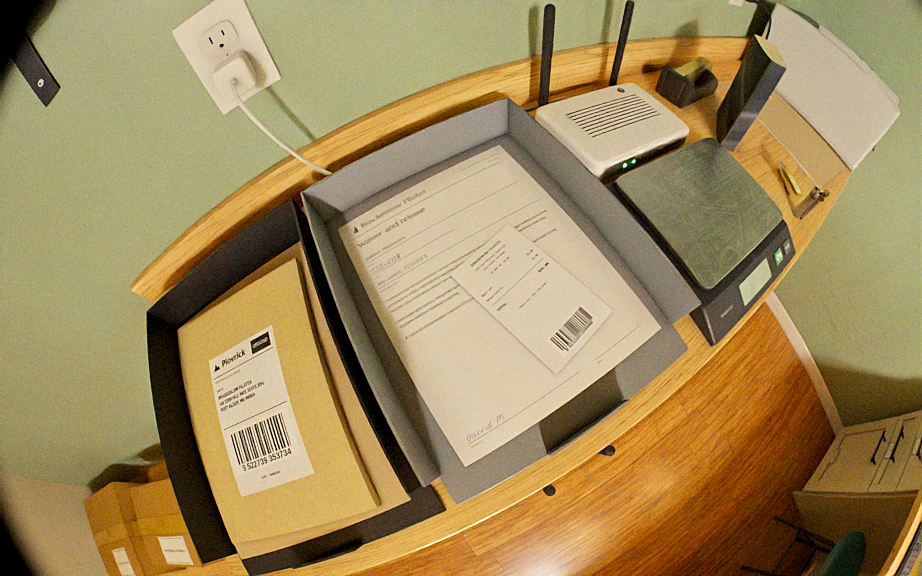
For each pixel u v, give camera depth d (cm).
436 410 27.1
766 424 100.4
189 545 40.1
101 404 33.8
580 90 44.0
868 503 41.7
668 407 108.4
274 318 29.3
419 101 34.4
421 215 34.8
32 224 9.6
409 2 23.9
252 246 31.2
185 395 27.6
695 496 93.6
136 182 20.0
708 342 28.0
